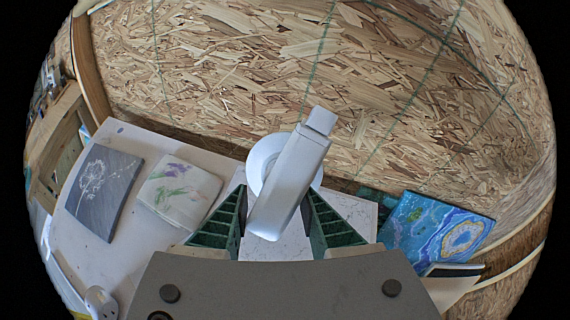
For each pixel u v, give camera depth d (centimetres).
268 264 5.5
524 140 25.3
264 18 28.9
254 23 30.0
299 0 25.3
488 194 46.0
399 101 35.2
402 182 53.5
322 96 39.5
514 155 30.6
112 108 58.6
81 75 35.1
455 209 54.2
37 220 48.6
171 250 6.9
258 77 39.2
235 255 9.4
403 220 58.0
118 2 23.3
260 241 42.5
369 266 5.4
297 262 5.7
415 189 54.5
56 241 22.2
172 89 46.0
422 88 31.3
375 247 7.9
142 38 33.7
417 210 56.0
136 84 46.5
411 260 65.8
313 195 12.7
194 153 52.2
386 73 31.7
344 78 35.1
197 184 45.0
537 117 17.2
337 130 45.4
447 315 88.8
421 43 24.9
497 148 32.6
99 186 37.5
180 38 33.8
